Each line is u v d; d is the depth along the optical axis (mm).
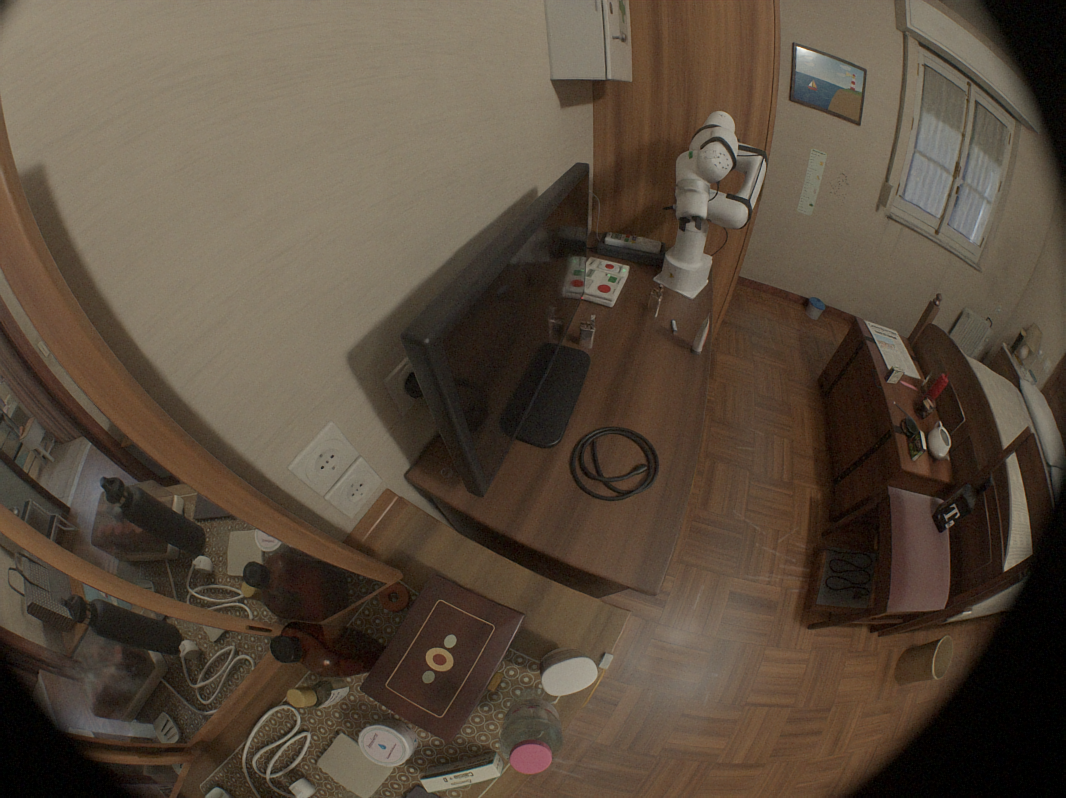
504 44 424
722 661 540
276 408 290
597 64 520
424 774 144
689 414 530
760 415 1249
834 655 326
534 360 474
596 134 922
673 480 444
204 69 134
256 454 274
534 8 452
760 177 575
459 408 288
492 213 552
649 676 584
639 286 839
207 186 179
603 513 428
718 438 1221
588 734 460
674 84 690
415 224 402
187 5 90
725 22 481
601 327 735
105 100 78
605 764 350
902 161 756
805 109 1073
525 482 485
